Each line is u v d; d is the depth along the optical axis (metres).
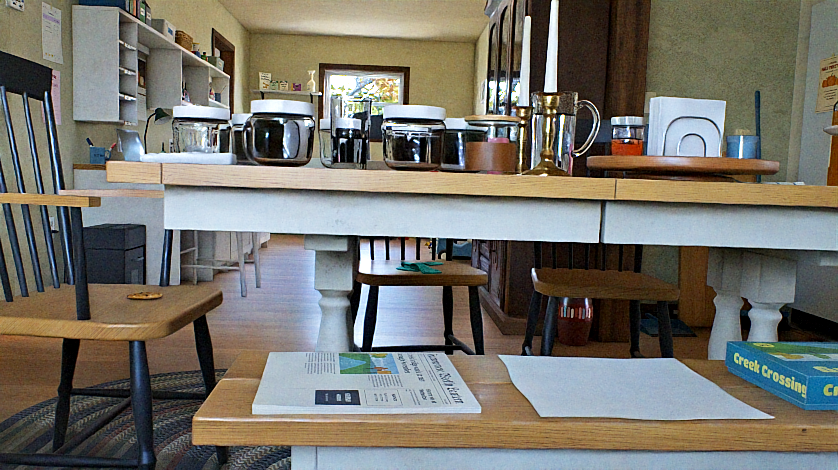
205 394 1.808
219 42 7.402
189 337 3.244
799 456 0.935
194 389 2.464
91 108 4.005
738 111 3.983
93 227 3.723
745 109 3.983
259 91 8.807
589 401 0.960
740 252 1.701
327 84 9.111
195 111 1.329
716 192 1.160
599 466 0.920
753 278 1.559
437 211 1.206
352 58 8.969
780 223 1.229
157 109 4.839
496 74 4.325
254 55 8.924
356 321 3.727
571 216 1.215
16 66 1.654
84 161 4.183
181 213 1.192
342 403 0.899
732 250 1.700
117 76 3.994
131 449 1.920
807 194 1.165
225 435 0.857
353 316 2.512
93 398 2.334
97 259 3.718
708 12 3.926
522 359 1.170
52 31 3.738
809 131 3.895
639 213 1.219
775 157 4.015
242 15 7.903
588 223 1.217
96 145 4.348
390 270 2.237
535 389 1.004
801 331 3.854
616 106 3.339
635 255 2.409
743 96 3.976
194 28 6.413
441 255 6.326
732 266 1.704
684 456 0.925
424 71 9.015
